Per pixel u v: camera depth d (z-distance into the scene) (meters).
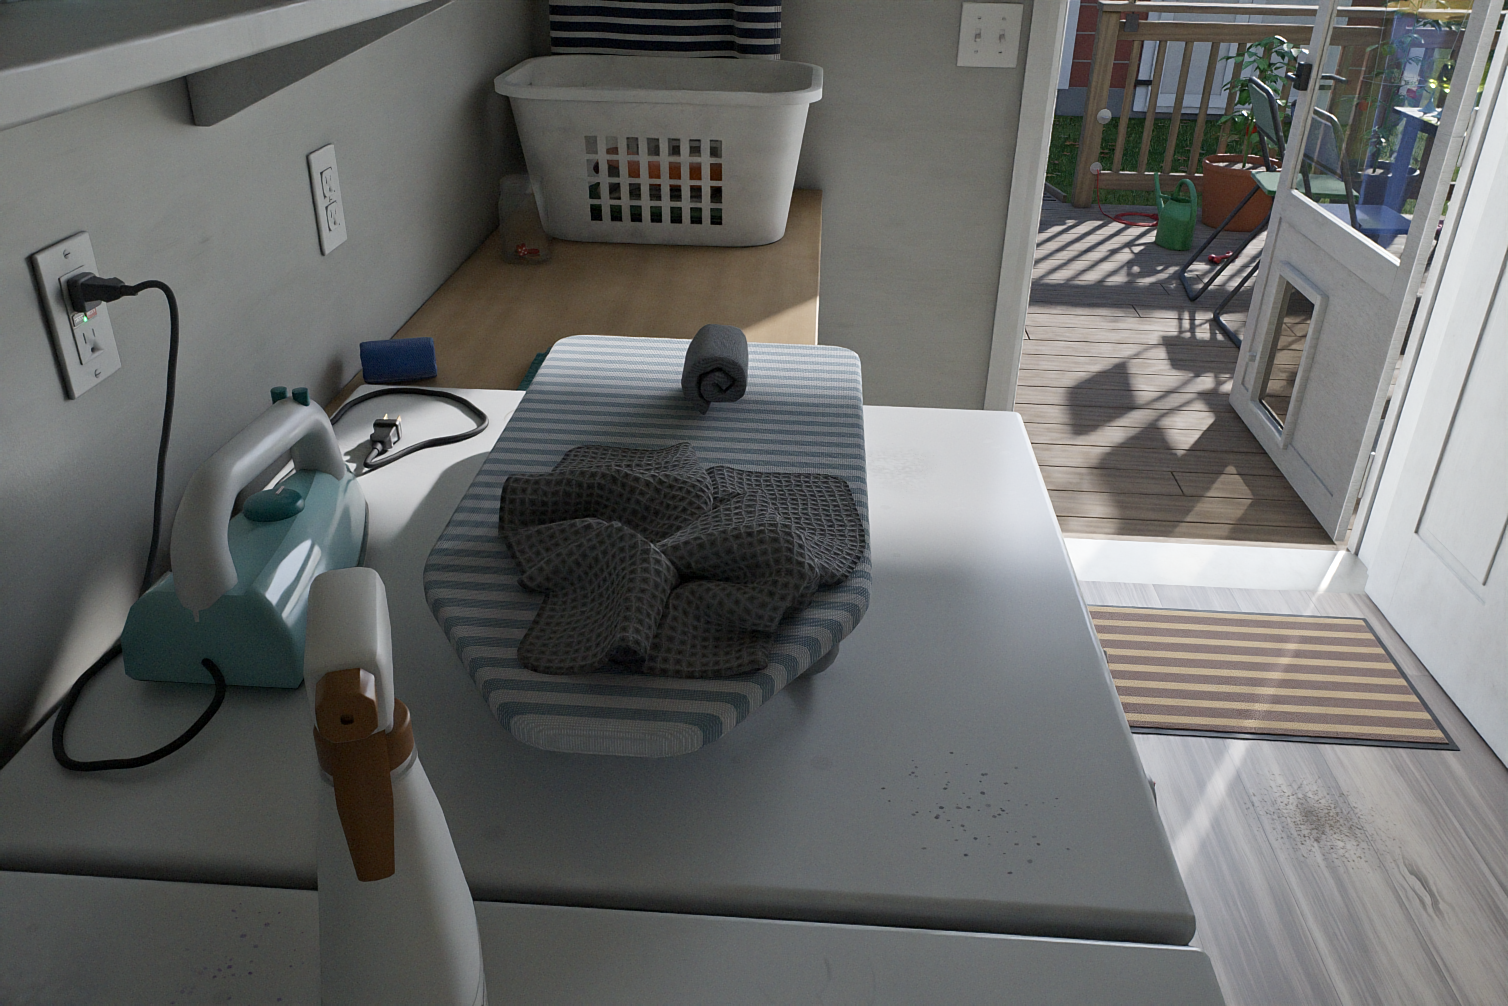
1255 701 2.383
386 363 1.412
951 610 0.887
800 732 0.758
